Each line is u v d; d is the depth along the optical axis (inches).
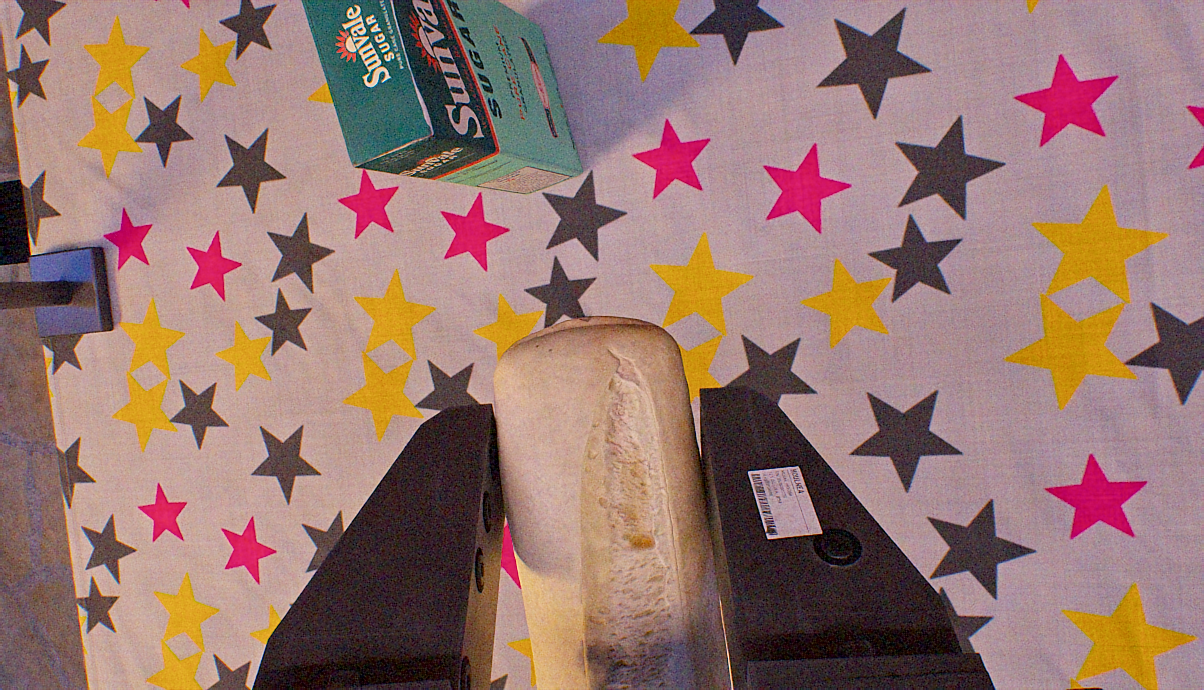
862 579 6.07
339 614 6.21
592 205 20.45
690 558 7.54
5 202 69.76
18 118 25.86
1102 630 17.72
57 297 24.65
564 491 7.29
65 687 71.45
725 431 7.31
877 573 6.10
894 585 6.02
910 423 18.58
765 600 5.99
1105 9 16.88
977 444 18.20
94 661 26.56
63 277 25.15
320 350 23.13
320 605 6.28
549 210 20.79
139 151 24.53
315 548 23.67
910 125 18.13
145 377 25.08
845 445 19.04
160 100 24.16
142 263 24.80
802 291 19.08
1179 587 17.23
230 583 24.68
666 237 19.95
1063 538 17.82
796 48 18.73
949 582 18.58
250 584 24.46
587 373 7.45
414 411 22.37
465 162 16.19
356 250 22.55
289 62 22.76
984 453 18.17
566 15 20.29
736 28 19.10
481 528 6.89
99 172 25.04
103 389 25.62
